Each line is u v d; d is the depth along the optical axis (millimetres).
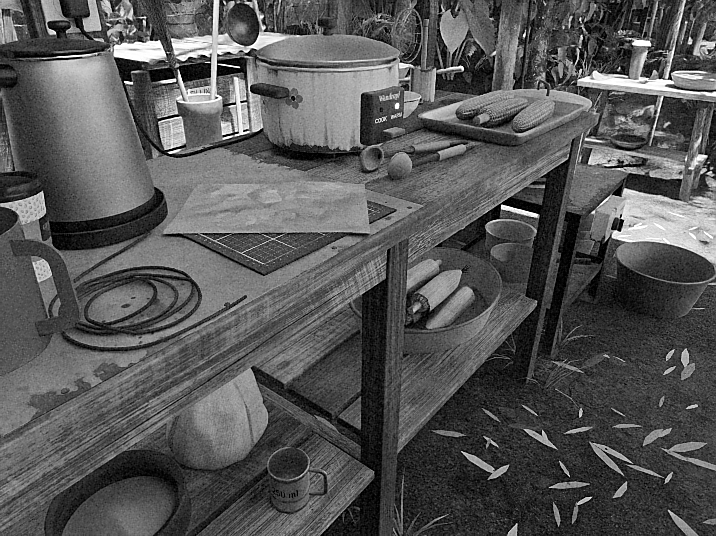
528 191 1658
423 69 1328
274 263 606
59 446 446
